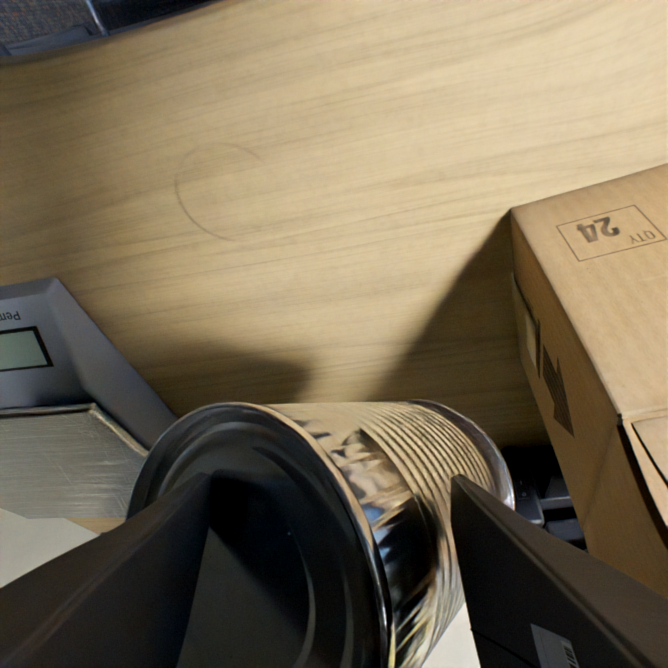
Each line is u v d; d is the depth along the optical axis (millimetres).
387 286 301
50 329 287
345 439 85
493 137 220
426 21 181
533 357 282
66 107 210
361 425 99
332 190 245
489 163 231
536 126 215
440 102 208
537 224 231
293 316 327
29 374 305
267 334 343
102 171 237
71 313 297
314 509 76
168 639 68
